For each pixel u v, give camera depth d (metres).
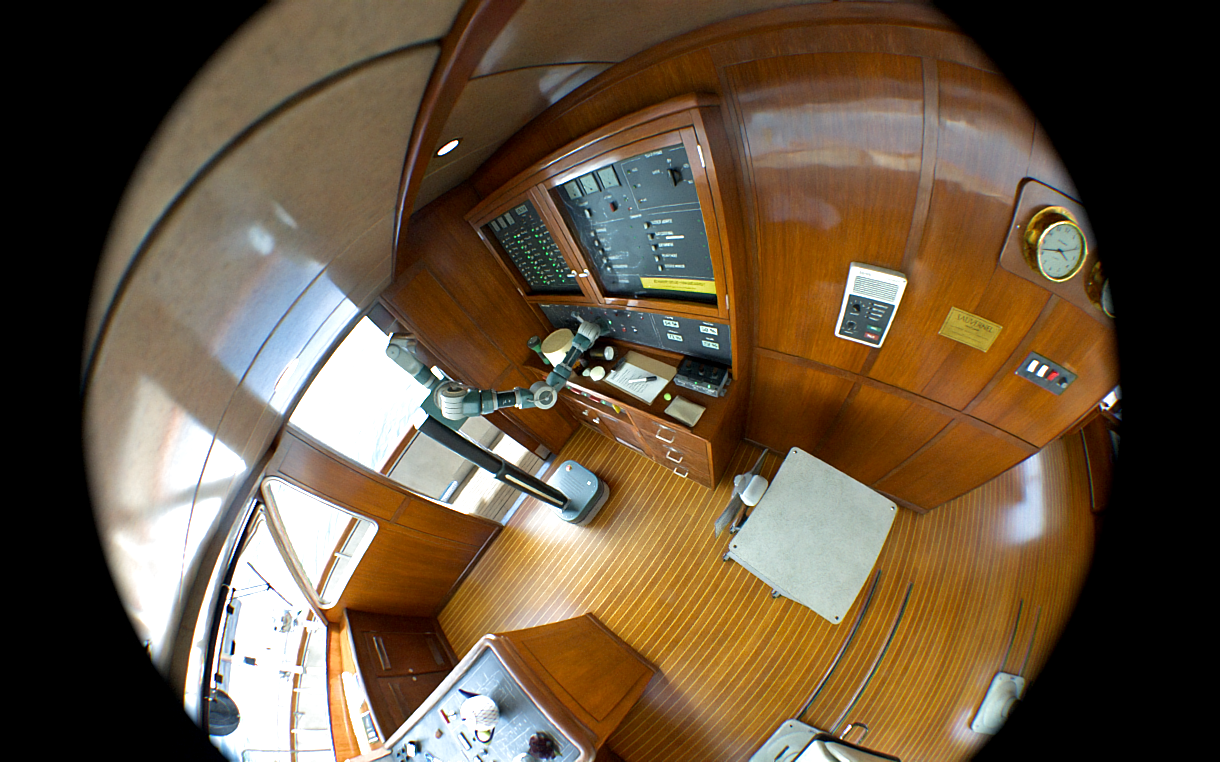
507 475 1.243
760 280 0.728
